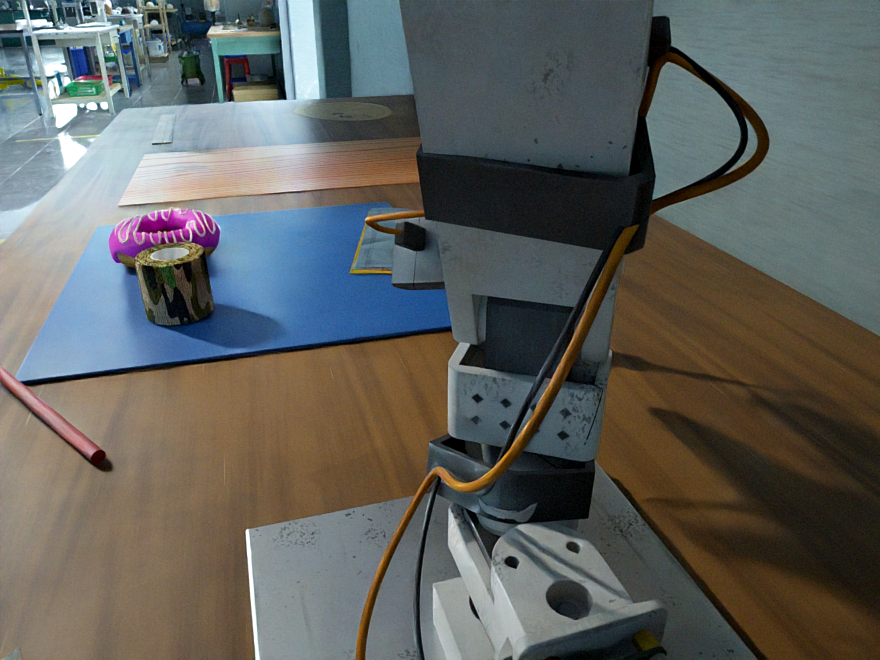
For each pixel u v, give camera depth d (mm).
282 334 502
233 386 443
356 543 305
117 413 414
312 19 5744
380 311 537
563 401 218
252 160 1024
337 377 453
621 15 132
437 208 183
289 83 5976
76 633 270
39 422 405
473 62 149
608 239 169
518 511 216
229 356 476
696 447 382
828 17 534
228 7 7839
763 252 643
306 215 766
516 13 137
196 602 285
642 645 173
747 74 632
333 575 288
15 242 700
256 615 269
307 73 5930
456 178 173
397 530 222
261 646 256
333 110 1439
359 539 307
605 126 152
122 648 264
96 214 786
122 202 825
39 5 16409
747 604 283
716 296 571
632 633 176
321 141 1156
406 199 834
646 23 138
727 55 655
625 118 149
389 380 449
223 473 363
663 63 201
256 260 639
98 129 5969
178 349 481
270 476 361
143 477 359
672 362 470
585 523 316
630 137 152
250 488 352
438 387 441
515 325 217
